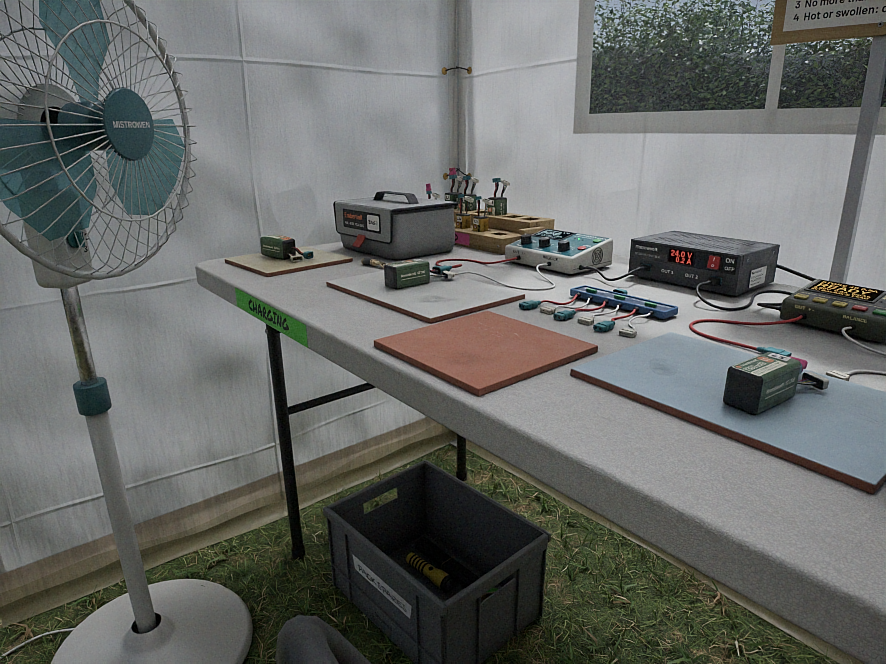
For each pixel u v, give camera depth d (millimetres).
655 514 435
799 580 358
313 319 862
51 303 1165
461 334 762
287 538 1491
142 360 1304
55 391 1206
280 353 1274
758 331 788
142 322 1285
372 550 1151
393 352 714
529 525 1219
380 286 1008
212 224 1329
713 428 524
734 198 1134
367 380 744
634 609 1273
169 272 1297
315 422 1639
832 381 604
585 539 1501
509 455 555
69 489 1269
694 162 1181
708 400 566
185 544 1468
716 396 574
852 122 952
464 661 1100
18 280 1119
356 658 297
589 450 498
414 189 1662
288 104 1373
